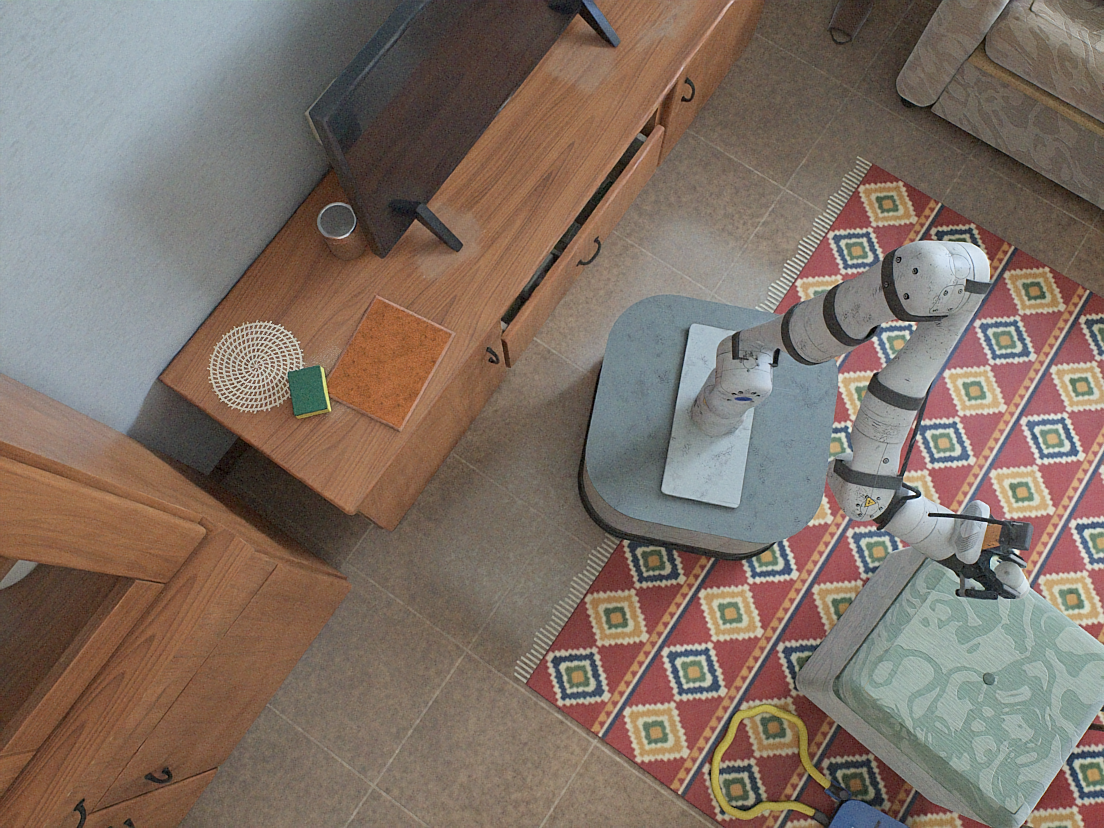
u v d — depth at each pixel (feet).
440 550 6.703
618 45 5.761
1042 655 5.351
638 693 6.440
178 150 4.280
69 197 3.855
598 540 6.719
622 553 6.679
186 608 4.026
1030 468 6.829
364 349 5.262
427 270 5.391
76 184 3.846
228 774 6.328
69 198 3.858
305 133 5.123
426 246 5.428
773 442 5.877
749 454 5.858
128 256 4.410
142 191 4.228
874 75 7.664
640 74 5.710
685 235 7.311
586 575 6.657
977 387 6.983
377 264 5.401
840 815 6.116
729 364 4.876
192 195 4.566
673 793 6.295
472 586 6.639
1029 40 6.214
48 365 4.364
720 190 7.407
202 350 5.272
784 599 6.597
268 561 4.426
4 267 3.766
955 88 6.986
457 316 5.321
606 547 6.699
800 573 6.642
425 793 6.297
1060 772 6.310
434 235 5.446
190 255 4.846
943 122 7.556
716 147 7.502
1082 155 6.799
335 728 6.401
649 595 6.605
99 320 4.501
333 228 5.411
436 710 6.430
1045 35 6.153
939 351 3.852
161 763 4.822
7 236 3.685
